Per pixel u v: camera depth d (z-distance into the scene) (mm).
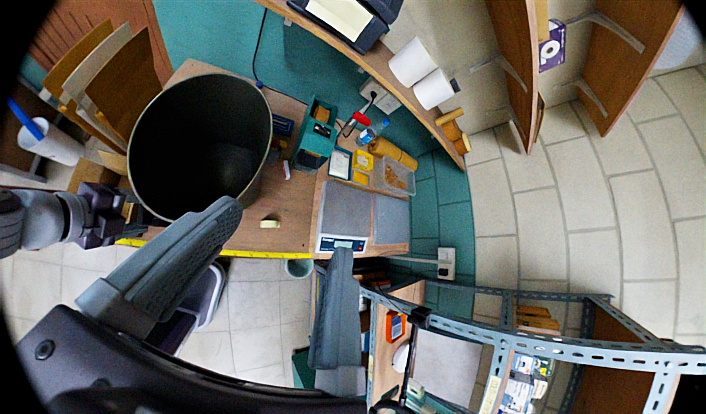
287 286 1071
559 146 363
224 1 132
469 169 699
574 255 300
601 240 230
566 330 254
